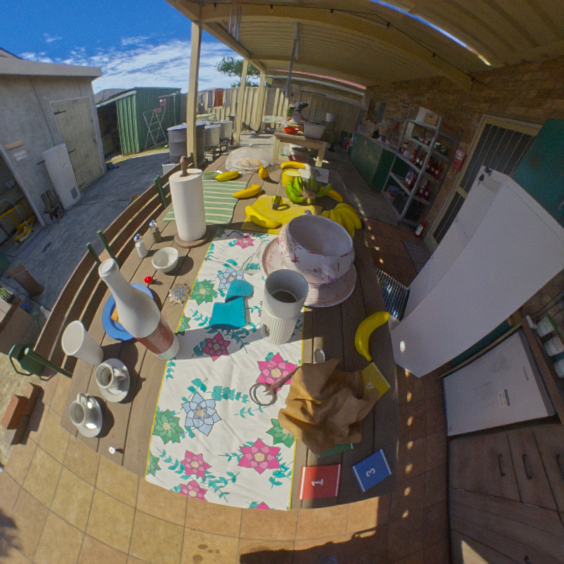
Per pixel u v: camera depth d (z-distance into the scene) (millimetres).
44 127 964
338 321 553
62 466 353
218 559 297
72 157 1819
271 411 383
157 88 3061
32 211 1801
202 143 2345
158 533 326
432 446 791
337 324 546
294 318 400
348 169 3804
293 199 876
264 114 5306
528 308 673
